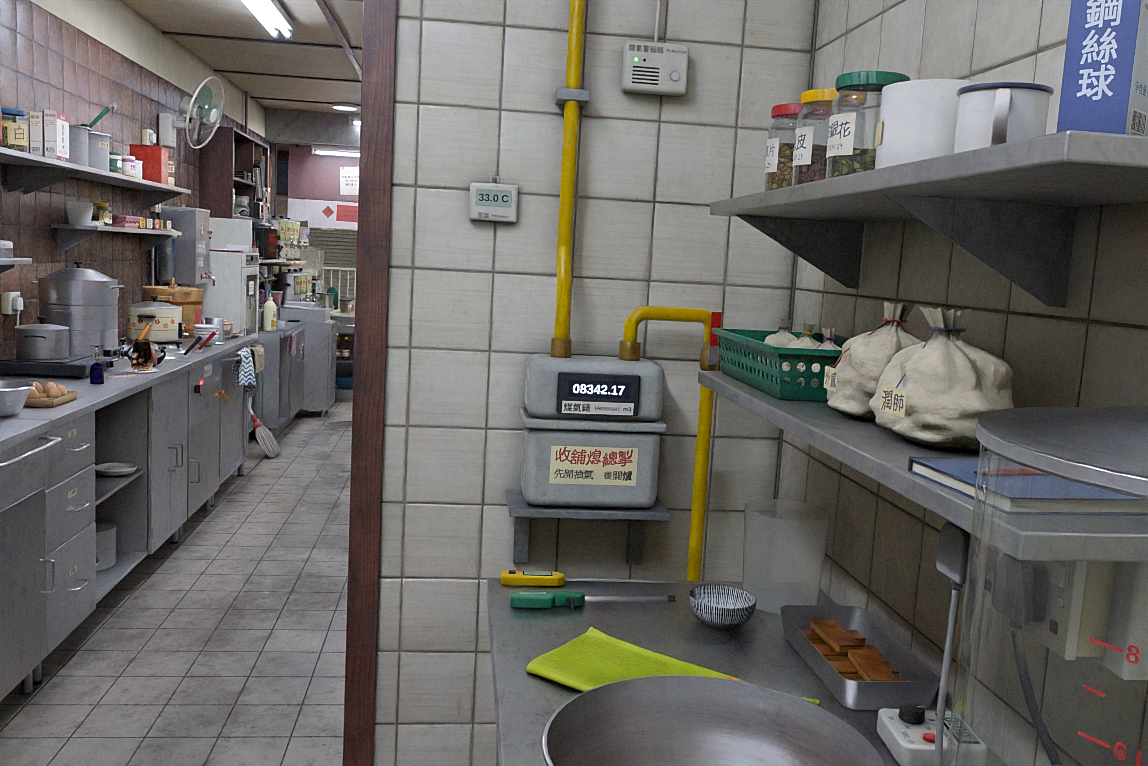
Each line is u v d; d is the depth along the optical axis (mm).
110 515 3949
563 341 1792
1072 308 1049
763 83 1874
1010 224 1038
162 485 4105
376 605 1905
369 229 1811
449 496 1907
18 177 3890
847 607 1502
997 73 1217
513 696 1230
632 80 1804
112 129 5024
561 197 1804
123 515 3955
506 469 1913
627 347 1811
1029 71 1148
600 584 1674
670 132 1865
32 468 2829
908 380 1026
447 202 1834
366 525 1883
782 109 1512
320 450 6685
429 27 1789
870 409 1173
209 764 2617
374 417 1857
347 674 1917
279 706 2966
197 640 3417
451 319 1863
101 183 4905
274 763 2640
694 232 1895
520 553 1926
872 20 1604
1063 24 1085
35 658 2904
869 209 1269
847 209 1293
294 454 6512
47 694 2959
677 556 1977
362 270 1819
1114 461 401
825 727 979
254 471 5969
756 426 1961
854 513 1594
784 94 1881
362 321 1832
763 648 1432
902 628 1410
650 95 1851
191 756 2652
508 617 1497
